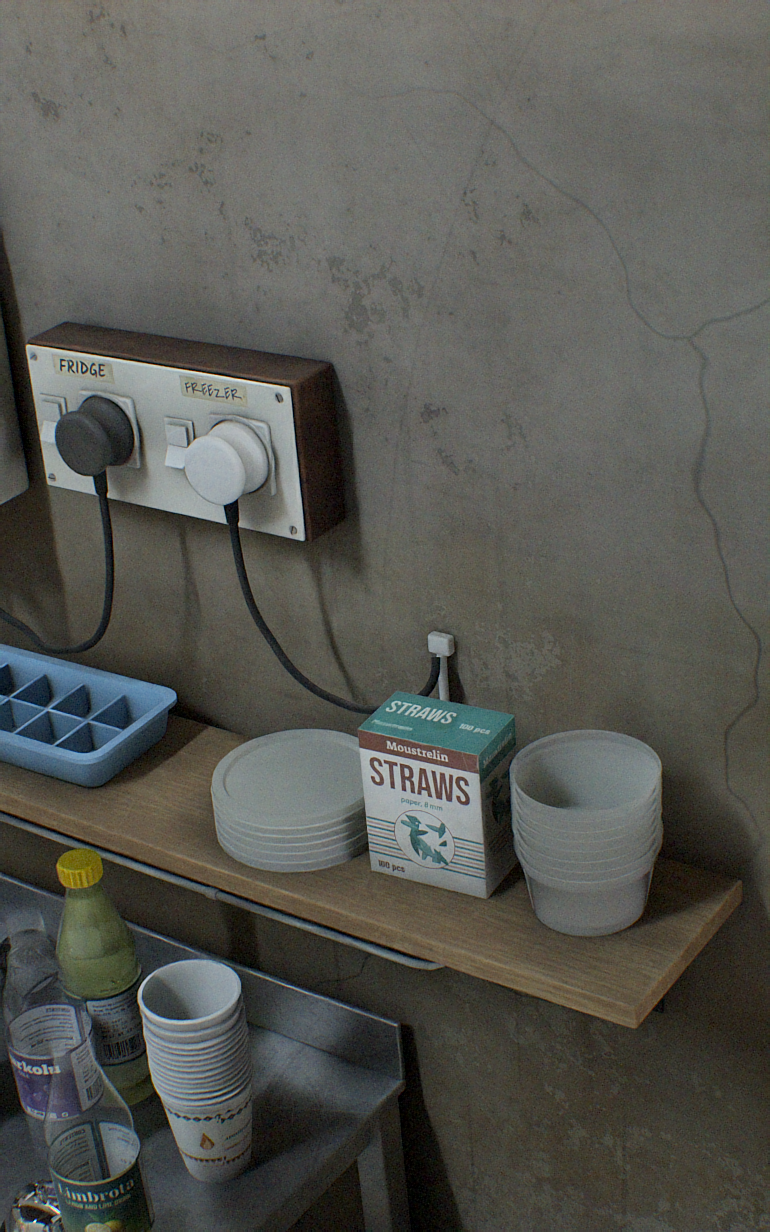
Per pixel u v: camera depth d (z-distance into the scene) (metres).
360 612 1.441
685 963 1.269
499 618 1.368
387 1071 1.624
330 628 1.465
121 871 1.744
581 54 1.142
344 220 1.295
